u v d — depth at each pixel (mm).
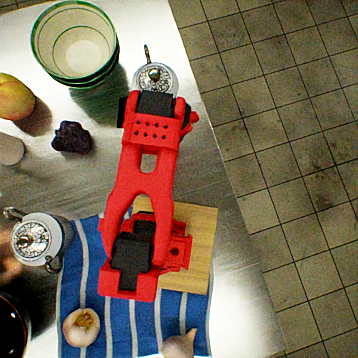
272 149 1353
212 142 500
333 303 1266
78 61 466
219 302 463
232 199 487
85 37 470
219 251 474
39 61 412
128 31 522
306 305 1260
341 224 1317
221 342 455
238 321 460
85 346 403
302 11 1461
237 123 1363
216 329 457
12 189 474
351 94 1409
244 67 1404
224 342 455
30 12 519
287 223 1307
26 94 446
